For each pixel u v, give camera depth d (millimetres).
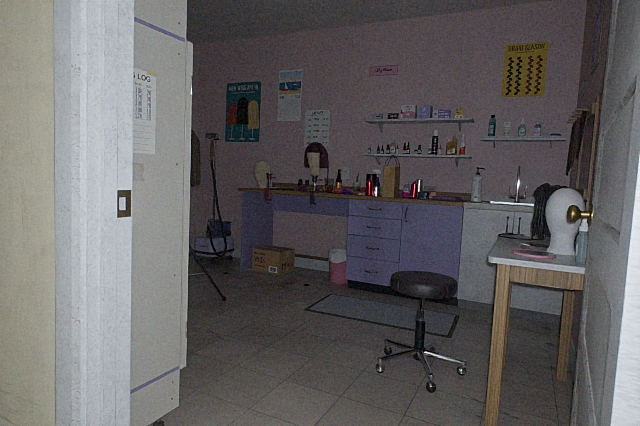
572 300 2215
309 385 2080
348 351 2510
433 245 3530
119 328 932
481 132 3859
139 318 1504
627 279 544
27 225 936
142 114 1446
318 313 3182
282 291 3738
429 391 2052
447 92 3973
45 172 897
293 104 4703
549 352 2640
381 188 3910
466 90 3897
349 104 4413
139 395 1531
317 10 4003
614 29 1200
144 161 1470
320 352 2477
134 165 1434
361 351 2519
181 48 1582
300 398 1955
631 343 545
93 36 825
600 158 1233
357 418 1814
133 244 1456
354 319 3077
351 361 2375
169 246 1605
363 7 3883
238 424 1731
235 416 1787
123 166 908
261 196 4644
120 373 943
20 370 978
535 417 1889
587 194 2334
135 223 1456
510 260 1606
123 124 900
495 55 3774
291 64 4691
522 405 1987
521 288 3214
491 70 3795
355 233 3834
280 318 3032
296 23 4370
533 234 2094
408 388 2097
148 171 1489
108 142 859
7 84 941
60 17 822
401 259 3658
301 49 4627
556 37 3560
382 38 4221
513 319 3258
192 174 3115
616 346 572
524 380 2243
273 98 4818
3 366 1009
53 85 870
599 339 861
